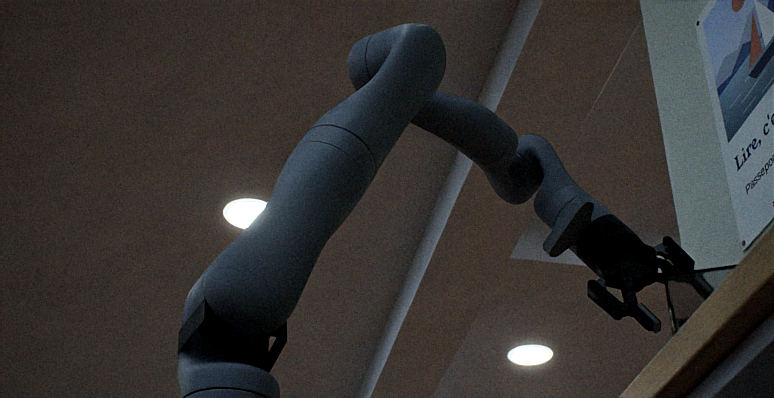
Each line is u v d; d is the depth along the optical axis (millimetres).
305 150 1150
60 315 5142
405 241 4570
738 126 1991
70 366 5605
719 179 2052
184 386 986
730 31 2068
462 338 4874
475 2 3397
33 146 4038
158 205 4359
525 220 4067
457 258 4299
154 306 5061
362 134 1178
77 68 3671
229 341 1034
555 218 1470
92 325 5224
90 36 3540
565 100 3482
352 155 1156
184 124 3921
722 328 697
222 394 957
